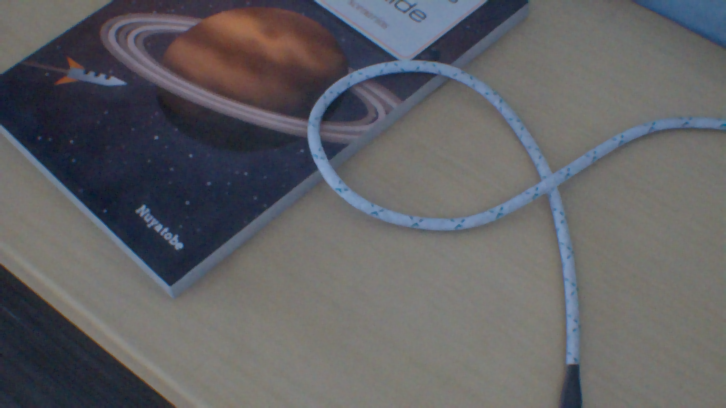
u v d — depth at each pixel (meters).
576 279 0.504
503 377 0.481
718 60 0.587
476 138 0.559
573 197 0.537
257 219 0.521
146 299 0.509
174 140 0.549
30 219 0.537
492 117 0.567
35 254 0.524
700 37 0.598
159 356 0.491
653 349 0.487
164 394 0.502
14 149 0.562
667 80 0.580
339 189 0.528
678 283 0.507
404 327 0.497
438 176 0.546
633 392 0.475
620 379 0.479
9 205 0.542
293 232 0.529
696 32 0.607
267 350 0.492
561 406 0.465
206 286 0.512
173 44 0.587
